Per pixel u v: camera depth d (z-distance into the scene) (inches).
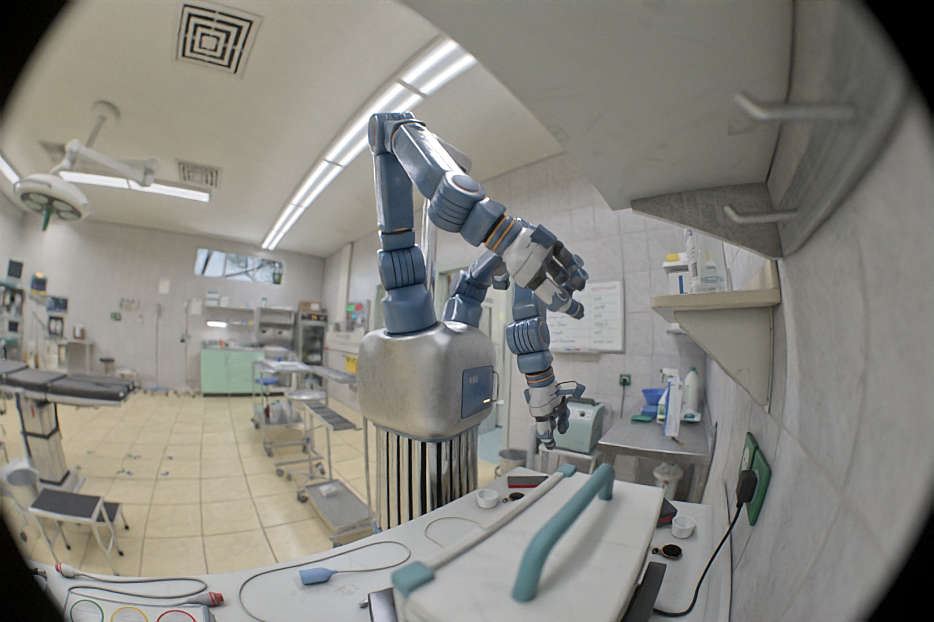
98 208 76.68
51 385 17.46
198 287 158.83
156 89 35.48
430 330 28.01
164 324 137.49
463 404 27.90
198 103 49.36
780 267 8.70
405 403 26.87
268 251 201.80
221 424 108.32
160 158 65.95
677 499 51.38
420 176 16.56
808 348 5.91
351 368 175.16
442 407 26.16
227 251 177.30
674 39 4.03
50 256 55.10
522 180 102.94
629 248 75.12
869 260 2.15
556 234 92.09
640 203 13.22
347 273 196.65
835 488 2.43
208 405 130.56
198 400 134.33
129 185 69.79
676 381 38.68
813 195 3.96
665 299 13.36
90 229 84.22
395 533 18.42
